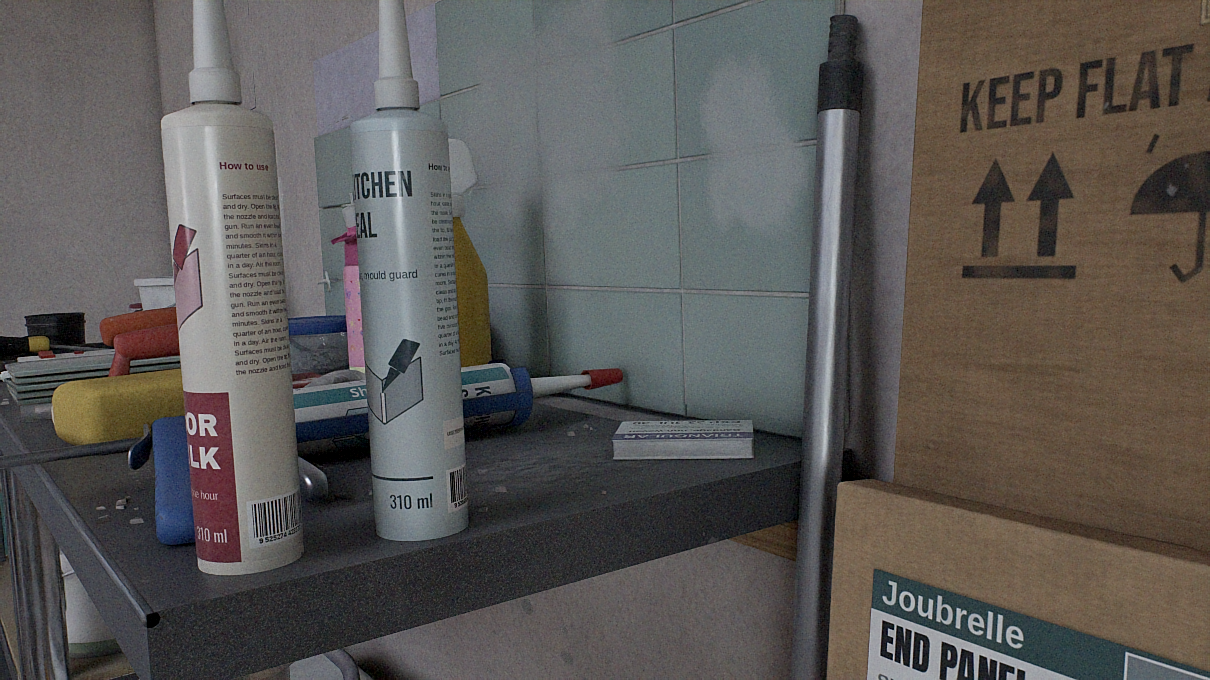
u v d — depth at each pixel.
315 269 1.481
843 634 0.527
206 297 0.440
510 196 0.983
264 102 1.602
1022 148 0.481
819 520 0.618
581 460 0.661
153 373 0.822
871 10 0.621
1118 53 0.444
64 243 2.078
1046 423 0.469
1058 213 0.466
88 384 0.767
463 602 0.496
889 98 0.616
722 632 0.794
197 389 0.447
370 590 0.466
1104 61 0.449
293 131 1.503
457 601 0.494
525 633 1.058
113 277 2.136
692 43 0.746
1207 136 0.414
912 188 0.532
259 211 0.448
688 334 0.782
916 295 0.529
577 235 0.894
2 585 1.713
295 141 1.500
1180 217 0.422
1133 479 0.436
